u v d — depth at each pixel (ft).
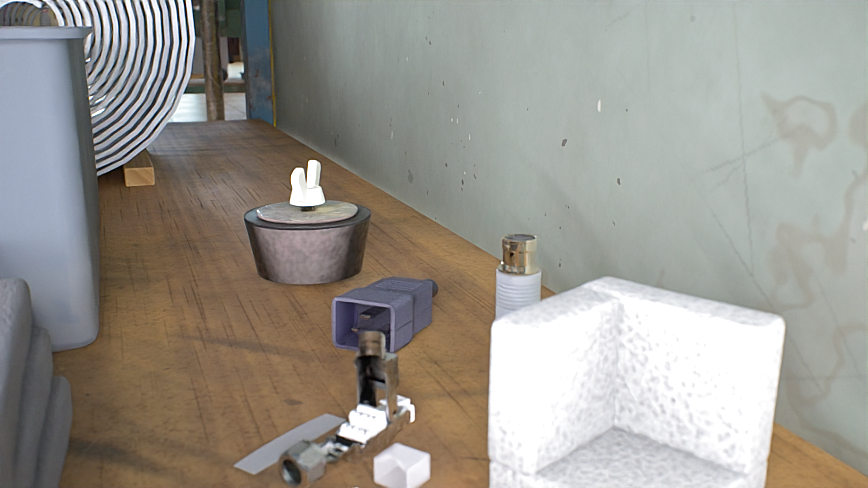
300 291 1.621
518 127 1.923
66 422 1.004
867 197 1.046
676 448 0.897
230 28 10.441
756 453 0.849
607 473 0.846
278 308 1.524
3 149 1.212
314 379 1.220
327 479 0.953
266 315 1.488
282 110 4.516
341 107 3.367
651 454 0.884
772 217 1.201
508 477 0.865
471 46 2.127
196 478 0.955
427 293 1.404
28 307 0.992
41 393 0.920
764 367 0.824
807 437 1.177
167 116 2.696
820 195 1.115
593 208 1.651
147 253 1.890
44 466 0.861
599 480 0.833
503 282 1.222
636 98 1.484
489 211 2.116
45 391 0.953
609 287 0.936
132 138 2.793
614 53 1.535
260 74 4.502
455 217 2.333
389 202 2.425
